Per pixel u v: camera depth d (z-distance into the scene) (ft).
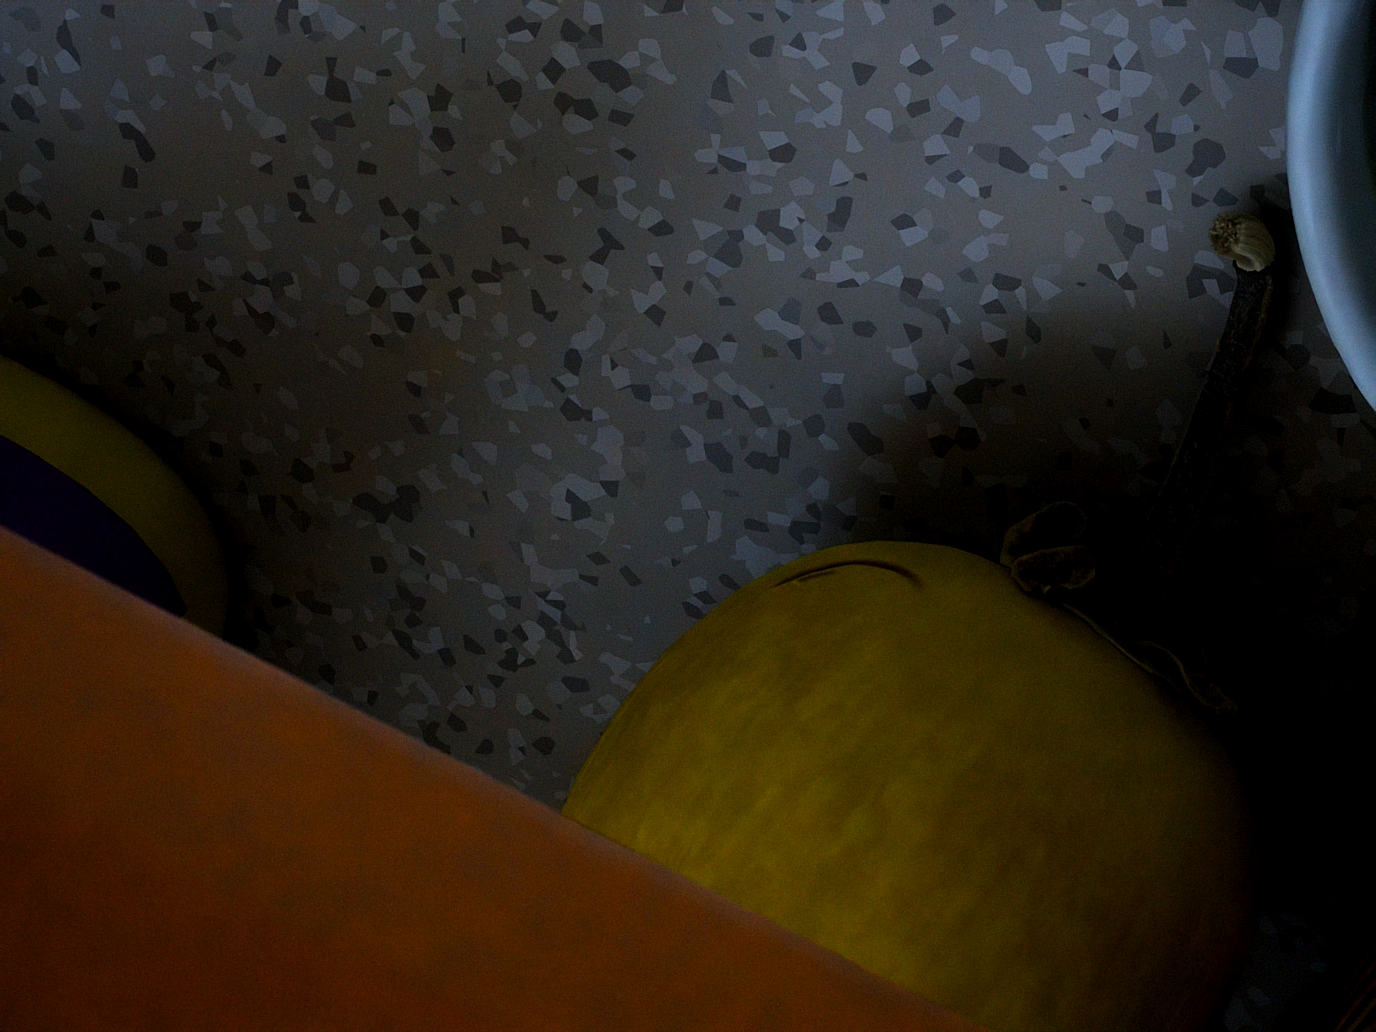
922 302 1.154
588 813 1.099
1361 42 0.973
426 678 1.319
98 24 1.204
